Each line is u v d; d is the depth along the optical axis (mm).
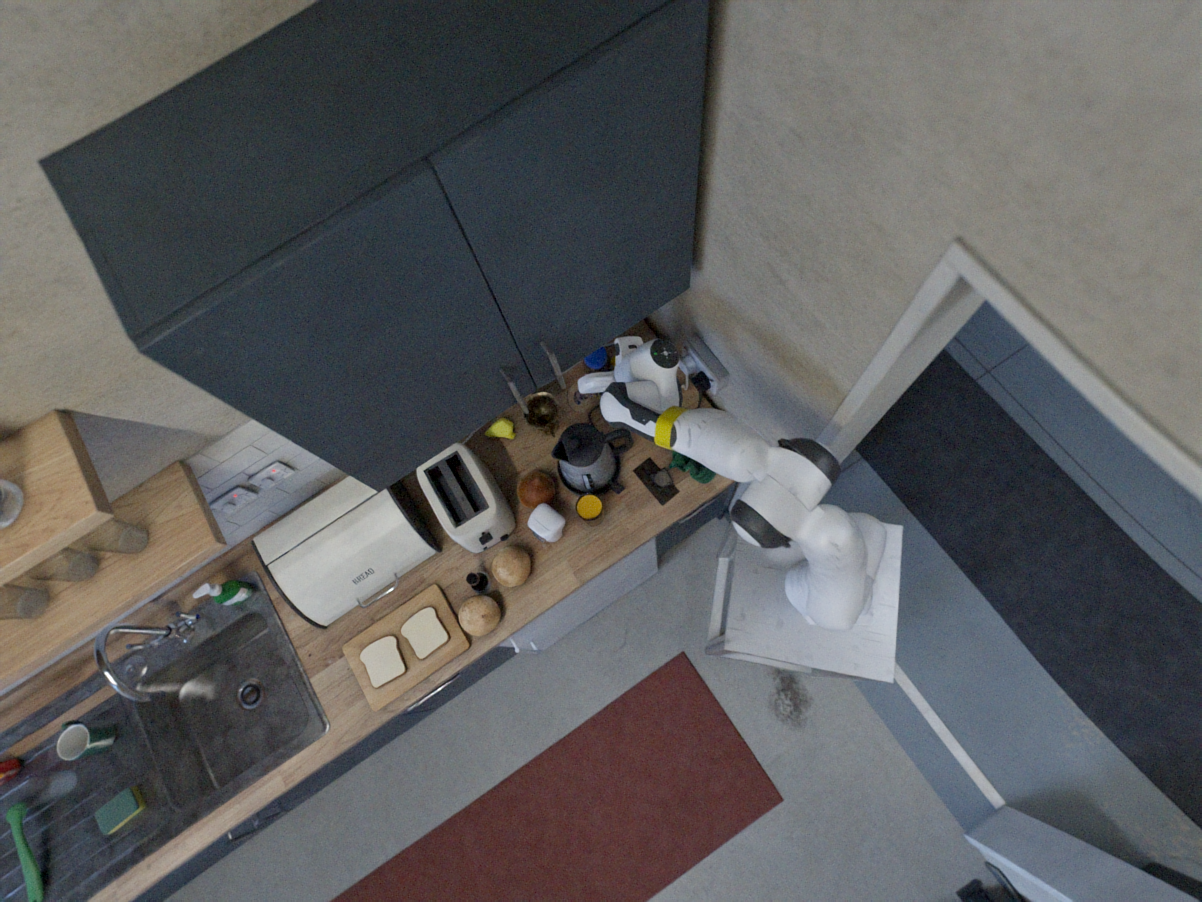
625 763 2575
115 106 891
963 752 2454
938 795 2429
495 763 2636
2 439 1216
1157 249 597
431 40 876
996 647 2538
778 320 1314
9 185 904
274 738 2035
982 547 2636
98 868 1836
